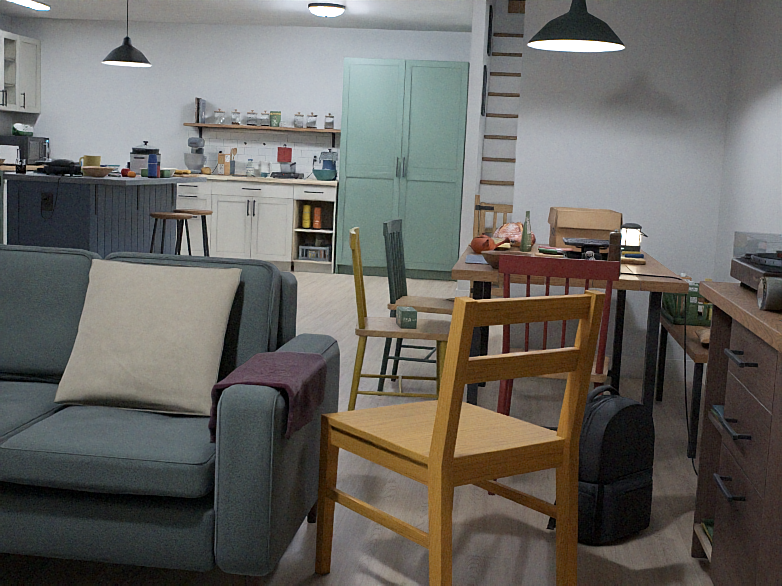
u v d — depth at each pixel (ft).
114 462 8.290
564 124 19.126
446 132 33.202
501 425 9.417
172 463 8.251
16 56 34.725
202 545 8.385
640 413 10.929
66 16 35.524
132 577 9.368
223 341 9.737
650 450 11.152
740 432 8.357
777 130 14.948
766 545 7.319
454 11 29.958
